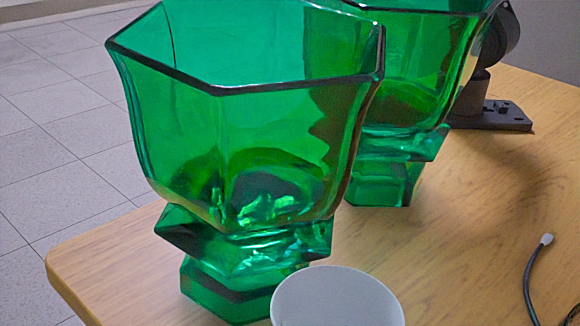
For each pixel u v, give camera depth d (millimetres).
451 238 523
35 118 2215
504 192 597
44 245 1574
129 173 1917
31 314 1357
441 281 471
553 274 488
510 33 651
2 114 2226
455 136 702
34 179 1851
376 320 348
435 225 539
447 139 694
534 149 685
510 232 536
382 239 515
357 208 555
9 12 3017
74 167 1928
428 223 541
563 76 1097
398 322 324
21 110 2265
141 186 1854
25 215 1685
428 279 472
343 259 488
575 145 701
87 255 472
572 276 487
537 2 1092
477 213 560
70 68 2665
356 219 539
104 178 1881
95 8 3370
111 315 417
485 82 697
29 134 2103
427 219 546
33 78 2540
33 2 3089
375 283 350
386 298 342
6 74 2560
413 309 441
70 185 1834
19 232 1616
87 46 2929
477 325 431
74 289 437
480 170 634
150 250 482
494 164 647
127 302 429
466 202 576
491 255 505
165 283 449
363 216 544
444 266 488
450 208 565
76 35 3062
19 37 2980
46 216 1687
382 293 345
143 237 496
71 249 477
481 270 486
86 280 446
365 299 354
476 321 435
